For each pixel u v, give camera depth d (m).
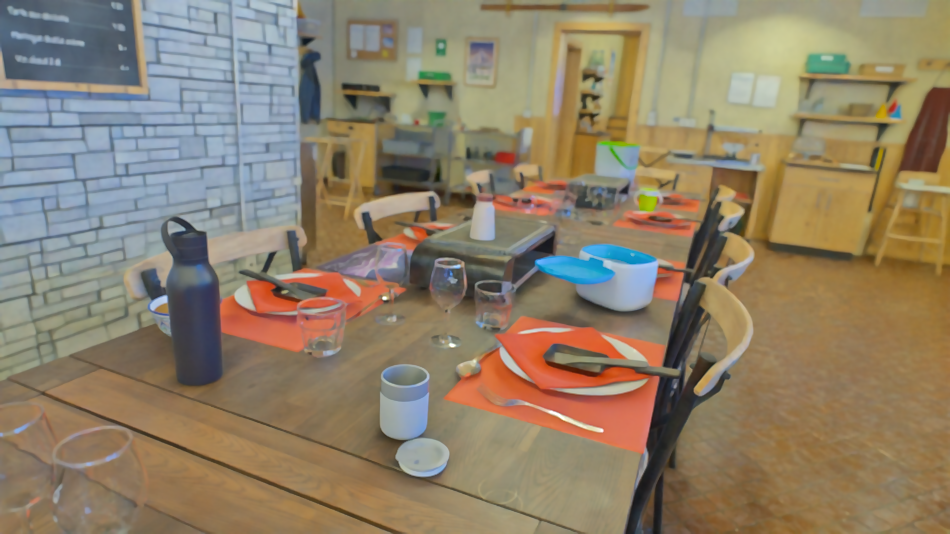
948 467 2.110
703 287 1.242
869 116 5.304
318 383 0.879
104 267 2.325
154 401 0.800
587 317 1.234
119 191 2.328
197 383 0.842
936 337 3.443
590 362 0.954
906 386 2.756
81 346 2.286
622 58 10.750
